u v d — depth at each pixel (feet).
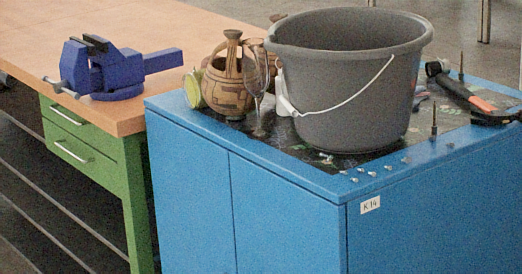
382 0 23.095
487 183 6.866
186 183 7.610
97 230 9.345
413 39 6.770
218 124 7.214
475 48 19.255
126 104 8.205
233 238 7.230
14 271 11.908
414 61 6.361
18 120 10.319
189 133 7.344
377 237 6.314
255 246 6.992
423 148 6.596
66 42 8.188
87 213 9.700
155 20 10.673
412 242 6.546
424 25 6.575
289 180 6.420
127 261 9.812
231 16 22.457
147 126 7.902
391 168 6.286
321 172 6.323
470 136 6.747
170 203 7.942
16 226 12.183
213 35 9.998
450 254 6.841
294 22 6.912
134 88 8.359
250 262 7.117
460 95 7.361
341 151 6.526
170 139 7.629
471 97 7.240
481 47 19.296
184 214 7.787
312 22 7.011
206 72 7.102
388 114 6.404
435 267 6.779
